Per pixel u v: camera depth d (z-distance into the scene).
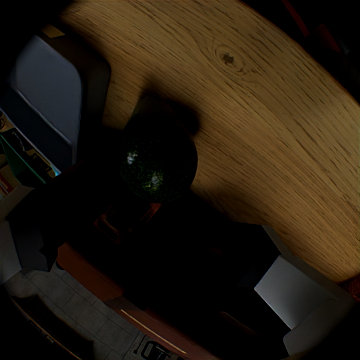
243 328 0.170
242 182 0.213
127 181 0.143
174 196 0.150
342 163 0.150
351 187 0.156
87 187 0.200
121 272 0.170
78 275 0.286
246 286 0.064
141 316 0.200
